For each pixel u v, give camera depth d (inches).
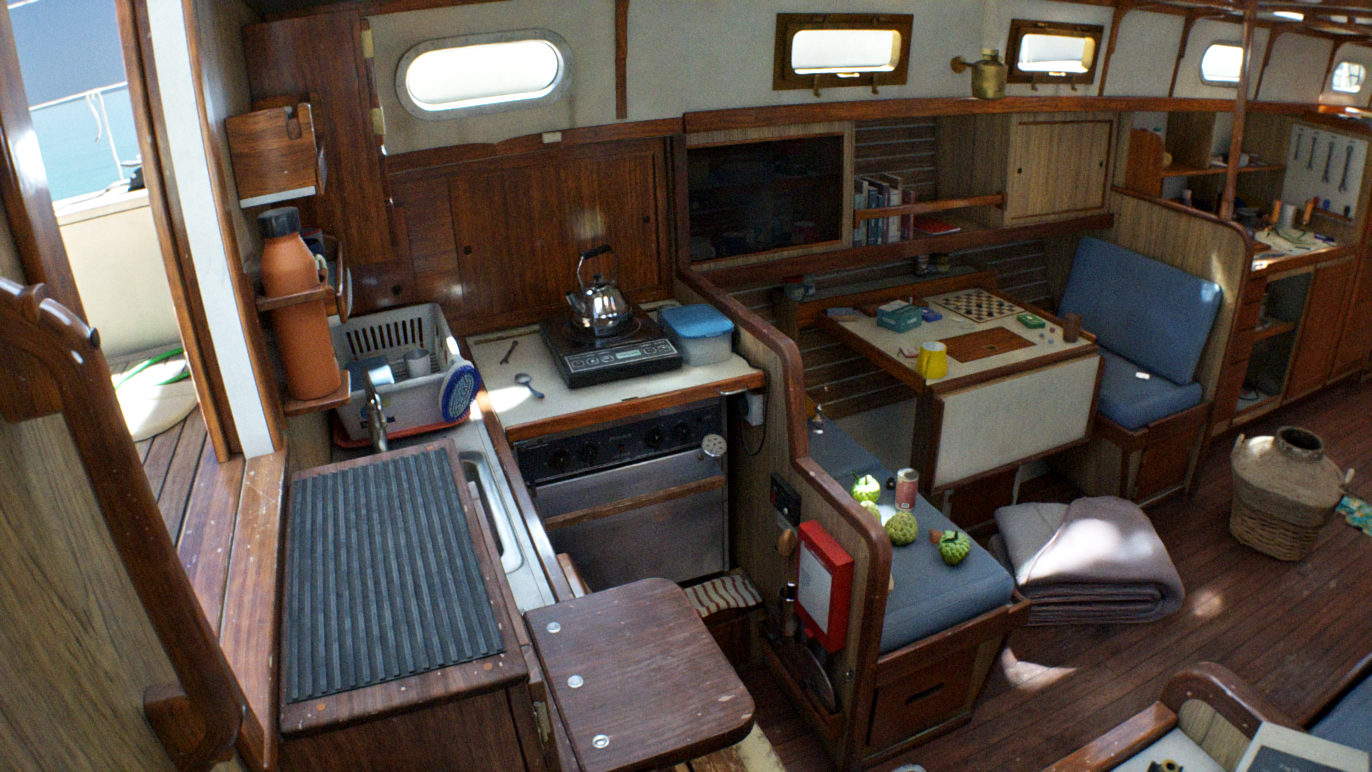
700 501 84.52
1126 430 103.90
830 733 74.54
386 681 26.19
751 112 88.20
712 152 109.33
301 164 42.08
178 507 41.13
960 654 74.76
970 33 93.37
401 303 83.79
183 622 14.81
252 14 55.80
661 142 87.90
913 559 77.66
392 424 68.64
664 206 91.15
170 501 41.71
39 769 10.23
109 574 15.48
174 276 34.85
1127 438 103.60
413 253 82.79
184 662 15.11
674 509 83.68
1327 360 132.15
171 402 51.90
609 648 43.06
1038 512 100.01
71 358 12.07
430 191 80.85
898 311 106.81
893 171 122.23
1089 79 104.07
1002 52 96.63
